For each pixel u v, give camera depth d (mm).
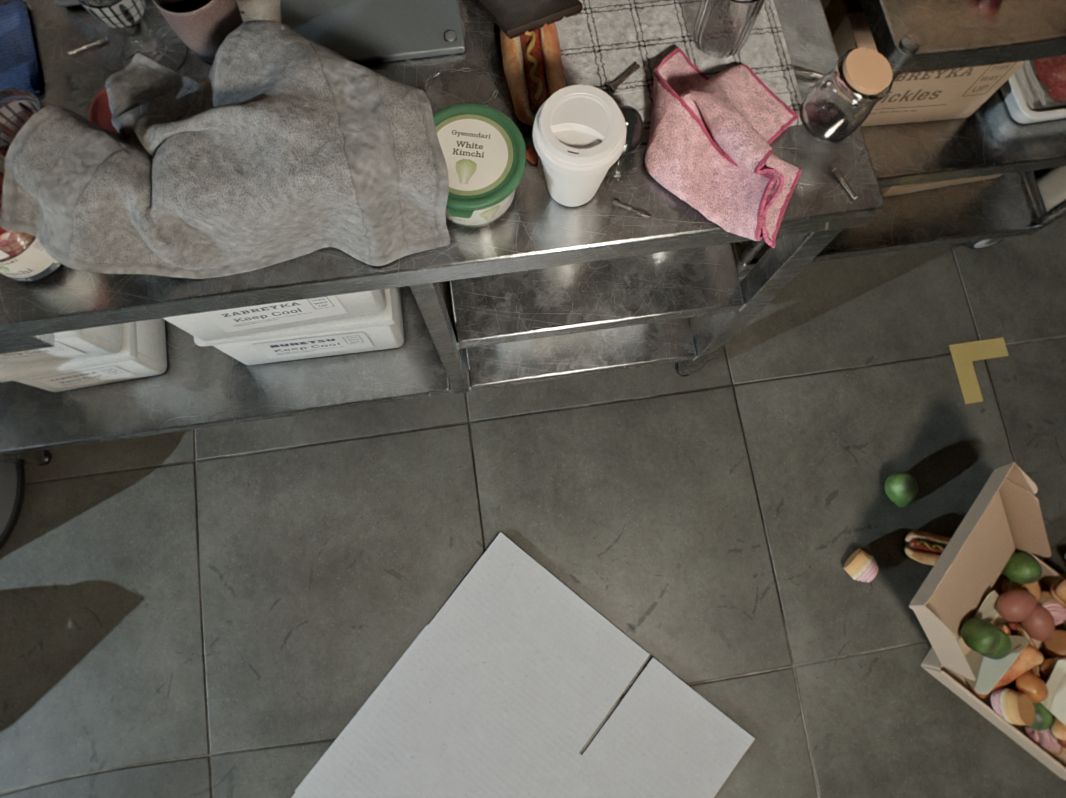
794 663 1501
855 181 821
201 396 1434
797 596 1535
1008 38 909
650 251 837
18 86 834
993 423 1632
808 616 1525
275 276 788
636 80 847
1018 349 1677
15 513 1547
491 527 1568
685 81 843
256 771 1442
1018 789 1442
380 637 1510
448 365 1248
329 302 1157
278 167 663
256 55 714
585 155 686
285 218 695
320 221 744
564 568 1547
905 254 1736
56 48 861
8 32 854
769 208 803
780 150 831
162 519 1568
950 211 1601
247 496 1582
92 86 848
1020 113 1242
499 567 1537
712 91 787
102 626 1510
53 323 788
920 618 1279
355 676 1490
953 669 1394
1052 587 1465
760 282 1080
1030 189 1612
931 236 1585
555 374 1451
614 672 1487
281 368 1450
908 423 1631
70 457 1601
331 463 1601
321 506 1578
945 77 1133
